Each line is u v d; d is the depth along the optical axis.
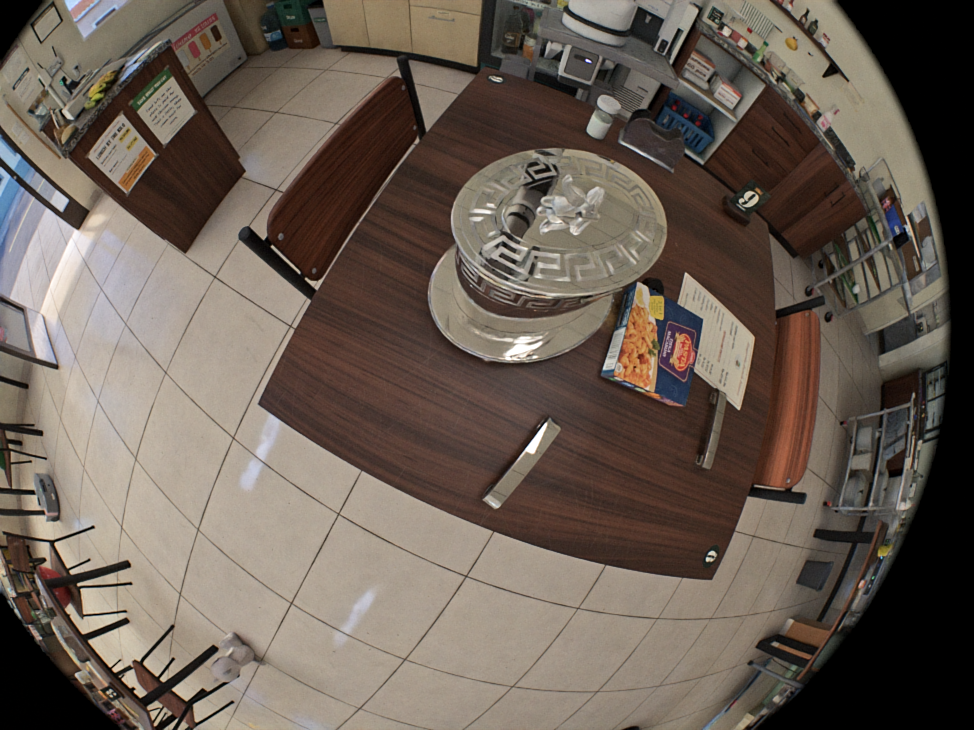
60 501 0.827
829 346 1.132
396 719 0.666
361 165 0.496
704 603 0.784
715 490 0.333
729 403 0.370
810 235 1.030
